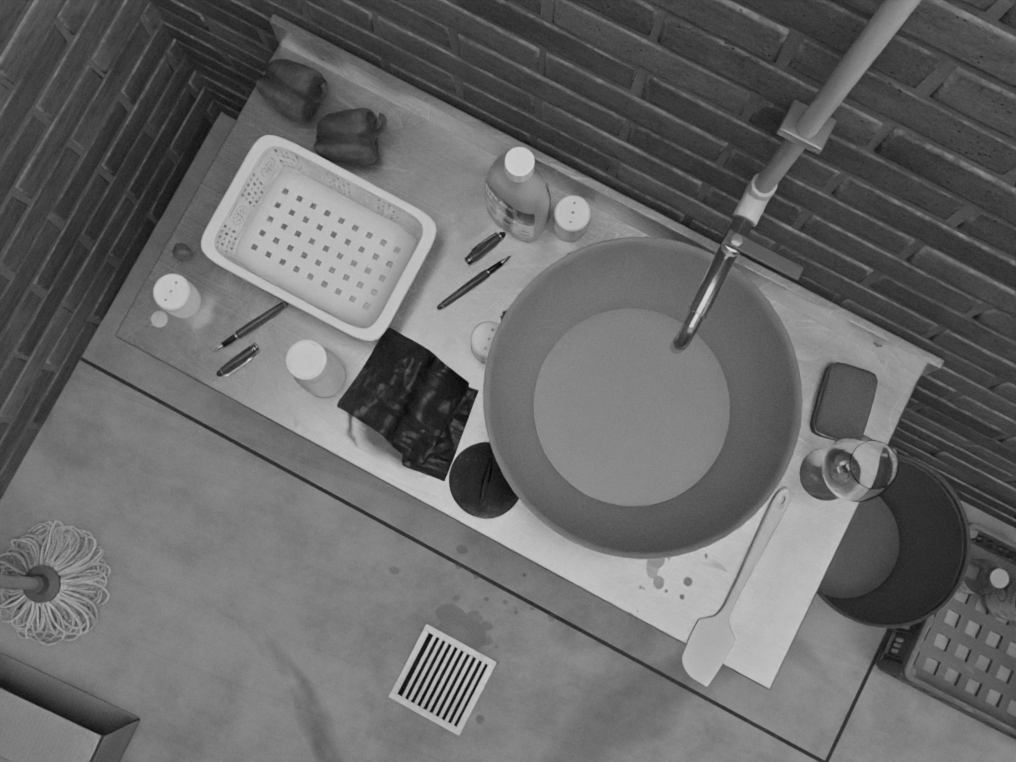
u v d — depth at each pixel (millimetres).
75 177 2054
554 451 1705
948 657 2363
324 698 2368
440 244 1746
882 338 1647
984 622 2371
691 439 1707
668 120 1364
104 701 2365
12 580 2208
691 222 1662
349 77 1762
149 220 2439
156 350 1728
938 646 2377
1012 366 1547
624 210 1693
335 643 2381
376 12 1522
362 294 1734
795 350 1725
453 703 2362
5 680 2370
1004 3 867
